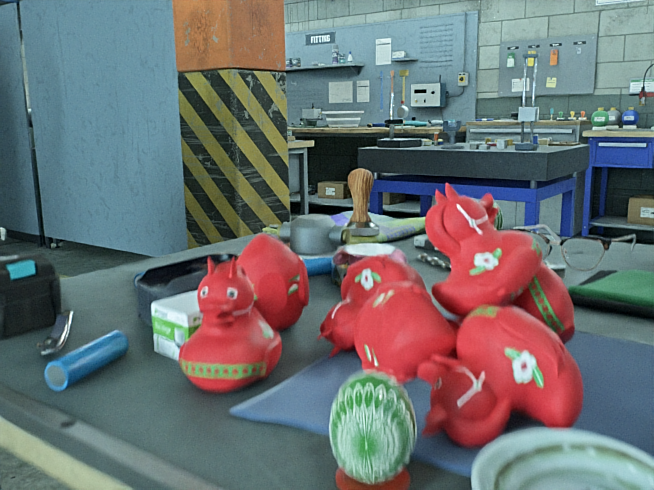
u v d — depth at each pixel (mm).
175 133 3913
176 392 449
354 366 487
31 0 4603
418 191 3052
